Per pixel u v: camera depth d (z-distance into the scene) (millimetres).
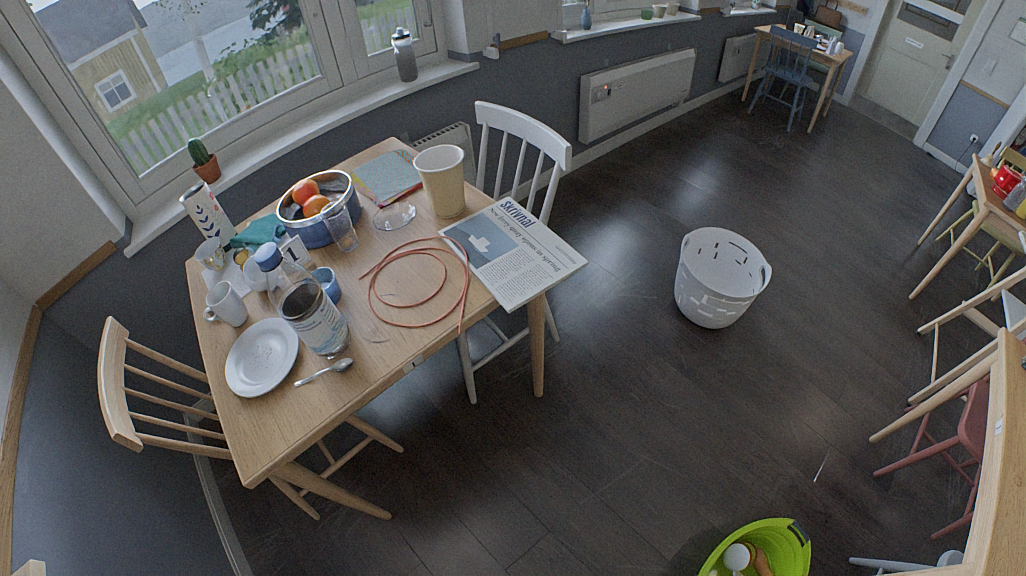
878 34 2568
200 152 903
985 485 473
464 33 1282
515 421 1374
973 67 1952
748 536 1001
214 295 706
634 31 1865
